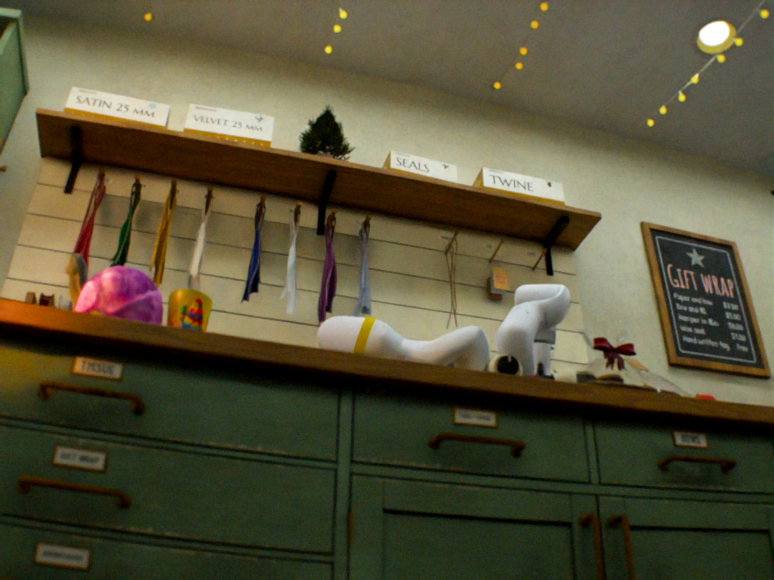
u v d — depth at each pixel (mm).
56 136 2126
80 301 1273
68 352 1187
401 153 2361
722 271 2743
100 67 2455
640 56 2659
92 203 2150
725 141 3011
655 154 3008
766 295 2766
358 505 1191
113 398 1170
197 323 1351
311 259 2262
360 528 1172
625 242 2690
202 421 1193
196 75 2548
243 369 1266
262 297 2145
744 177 3113
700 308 2609
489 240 2485
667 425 1435
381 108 2701
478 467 1282
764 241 2930
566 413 1387
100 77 2432
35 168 2181
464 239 2458
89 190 2170
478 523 1236
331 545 1146
